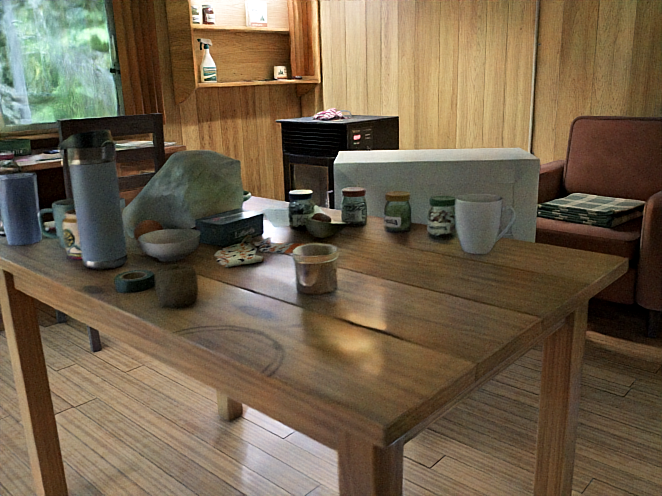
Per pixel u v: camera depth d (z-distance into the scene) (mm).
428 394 680
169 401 2152
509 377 2248
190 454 1845
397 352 784
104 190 1120
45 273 1151
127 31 3532
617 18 3116
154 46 3663
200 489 1686
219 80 4135
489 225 1161
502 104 3633
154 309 955
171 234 1270
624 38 3115
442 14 3766
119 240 1160
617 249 2474
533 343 1047
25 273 1196
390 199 1348
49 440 1564
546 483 1249
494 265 1120
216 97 4153
